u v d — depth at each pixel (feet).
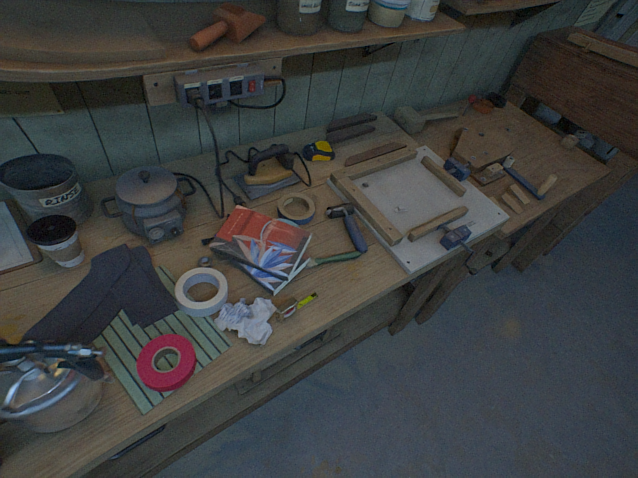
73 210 2.916
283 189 3.733
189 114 3.559
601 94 5.484
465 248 3.473
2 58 1.935
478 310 6.815
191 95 2.306
